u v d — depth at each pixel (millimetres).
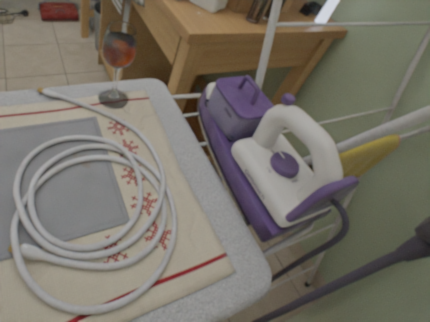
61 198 339
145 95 502
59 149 386
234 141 448
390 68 854
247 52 875
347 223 316
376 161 751
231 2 838
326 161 320
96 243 309
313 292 262
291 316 1042
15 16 2049
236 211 383
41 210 325
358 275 222
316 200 309
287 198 356
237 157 407
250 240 357
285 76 1208
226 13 825
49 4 2229
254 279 325
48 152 379
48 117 422
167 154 422
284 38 845
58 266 291
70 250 301
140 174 378
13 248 277
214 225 361
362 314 444
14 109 418
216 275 318
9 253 288
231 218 373
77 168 372
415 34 791
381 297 501
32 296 269
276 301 1142
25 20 2126
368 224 973
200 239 343
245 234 361
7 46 1875
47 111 429
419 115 322
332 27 934
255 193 388
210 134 473
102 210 340
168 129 459
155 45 1428
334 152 320
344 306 620
